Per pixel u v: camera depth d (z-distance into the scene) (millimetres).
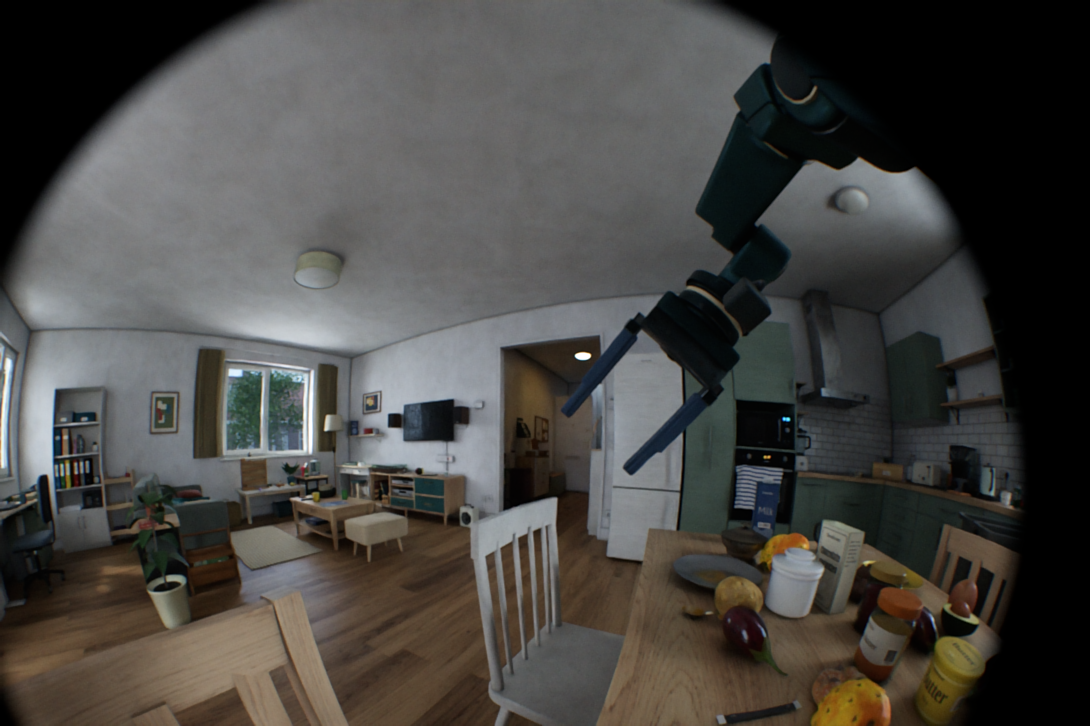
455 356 4035
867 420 1571
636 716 232
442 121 851
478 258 2327
